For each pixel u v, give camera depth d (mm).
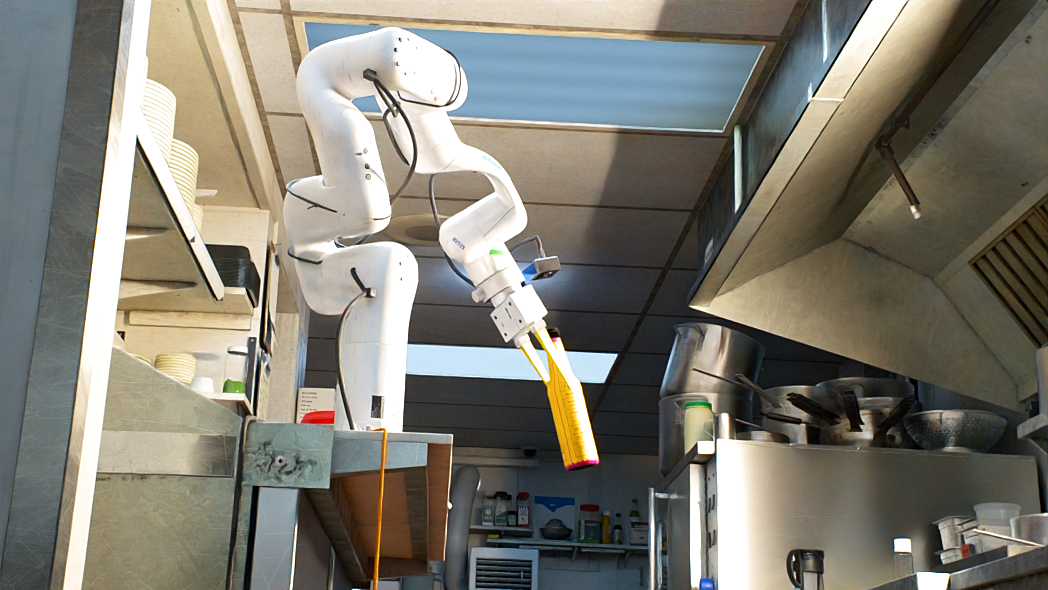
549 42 3665
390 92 2132
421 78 2043
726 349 5297
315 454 1750
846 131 3540
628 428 8076
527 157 4361
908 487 4595
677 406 5258
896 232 4597
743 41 3609
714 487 4613
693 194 4622
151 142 3097
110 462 1737
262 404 4379
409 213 4877
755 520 4543
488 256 2326
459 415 7893
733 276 4541
